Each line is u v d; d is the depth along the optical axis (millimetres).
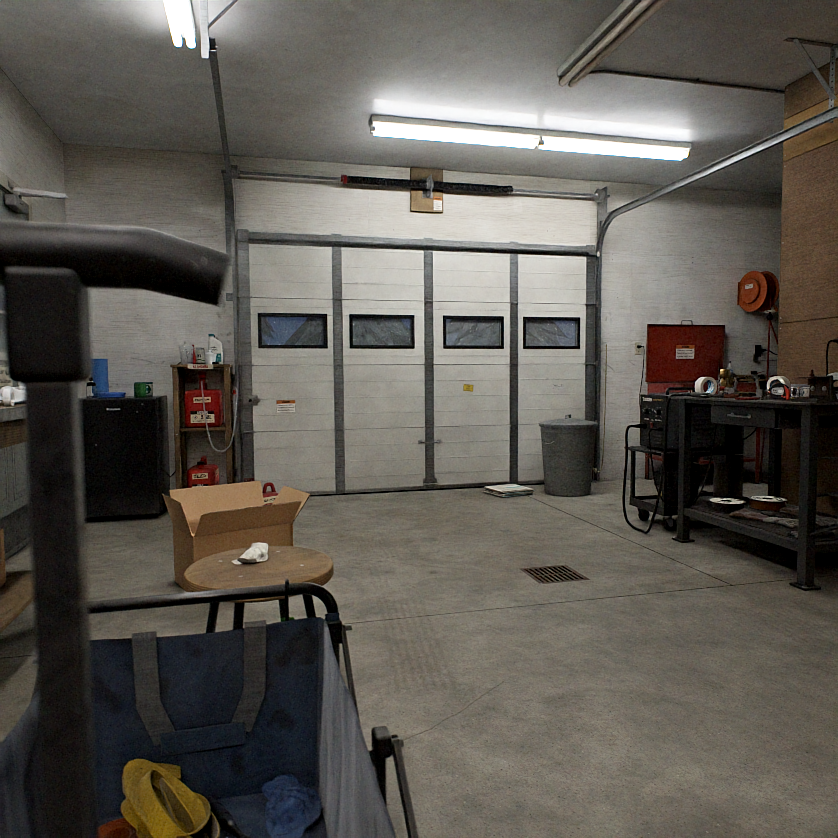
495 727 1824
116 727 1110
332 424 5367
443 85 3906
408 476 5550
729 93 4052
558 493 5294
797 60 3631
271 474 5273
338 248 5291
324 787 1121
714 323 6241
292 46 3430
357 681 2106
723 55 3567
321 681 1174
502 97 4082
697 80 3859
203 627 2573
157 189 4988
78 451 295
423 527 4238
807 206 3813
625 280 5987
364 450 5445
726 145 4977
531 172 5599
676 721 1848
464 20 3193
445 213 5542
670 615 2658
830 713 1884
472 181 5582
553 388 5822
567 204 5805
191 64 3618
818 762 1648
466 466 5670
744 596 2877
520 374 5739
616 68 3708
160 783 1039
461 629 2530
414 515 4605
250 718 1156
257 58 3556
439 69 3702
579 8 3097
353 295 5345
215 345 4927
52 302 276
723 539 3867
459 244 5478
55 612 288
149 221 4988
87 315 294
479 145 4931
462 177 5559
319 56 3540
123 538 4015
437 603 2822
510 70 3721
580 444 5211
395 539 3933
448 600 2858
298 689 1186
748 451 6422
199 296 298
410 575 3221
